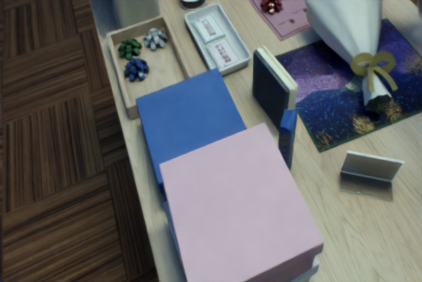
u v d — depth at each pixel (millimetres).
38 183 1584
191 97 677
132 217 1466
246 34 876
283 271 453
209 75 708
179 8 950
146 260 1362
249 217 461
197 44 842
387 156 656
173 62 826
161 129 636
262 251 436
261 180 491
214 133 625
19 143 1717
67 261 1377
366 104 711
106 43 883
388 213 594
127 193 1531
